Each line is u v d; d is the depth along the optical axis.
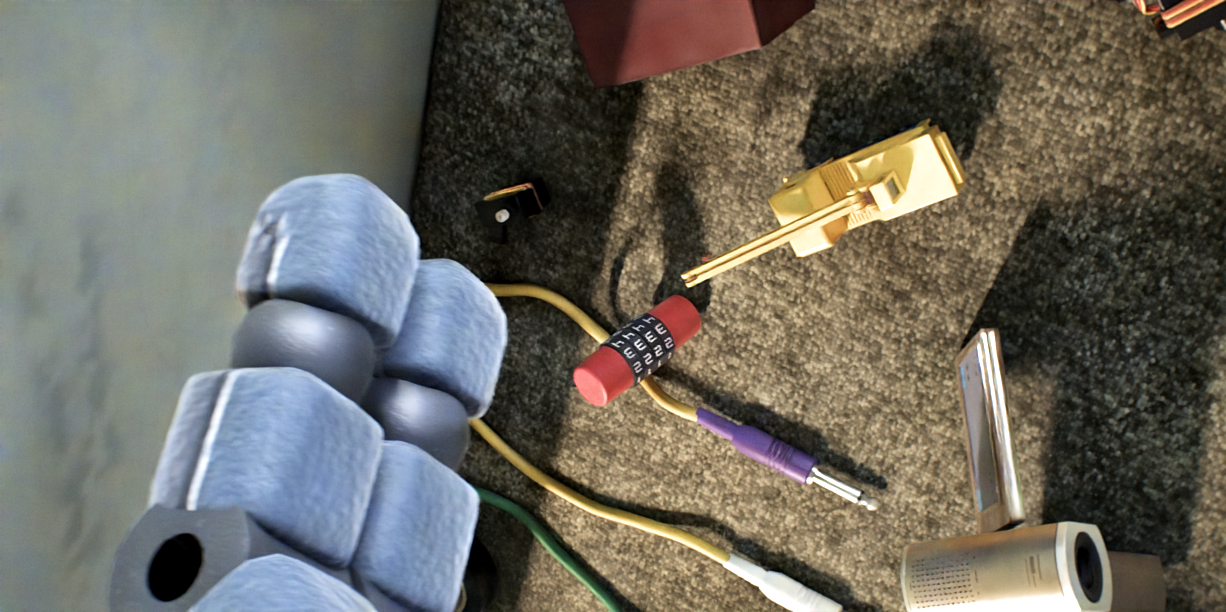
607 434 0.698
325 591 0.132
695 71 0.589
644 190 0.626
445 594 0.158
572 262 0.662
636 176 0.625
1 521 0.522
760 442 0.642
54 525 0.552
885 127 0.560
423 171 0.681
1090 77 0.514
